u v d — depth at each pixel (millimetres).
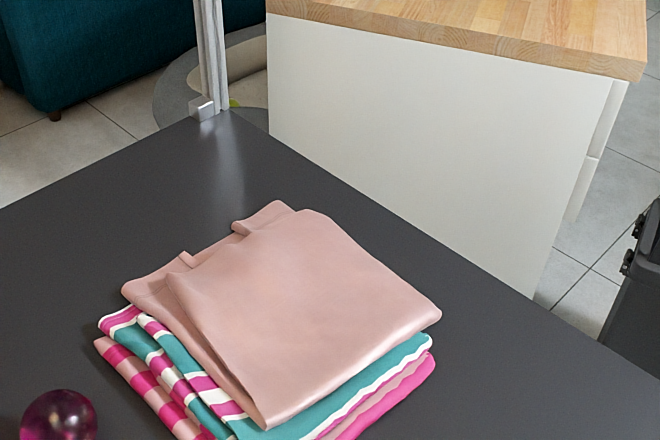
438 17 1162
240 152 1023
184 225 904
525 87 1165
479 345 772
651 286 1262
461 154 1297
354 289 797
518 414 709
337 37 1226
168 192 952
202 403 683
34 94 2368
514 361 757
